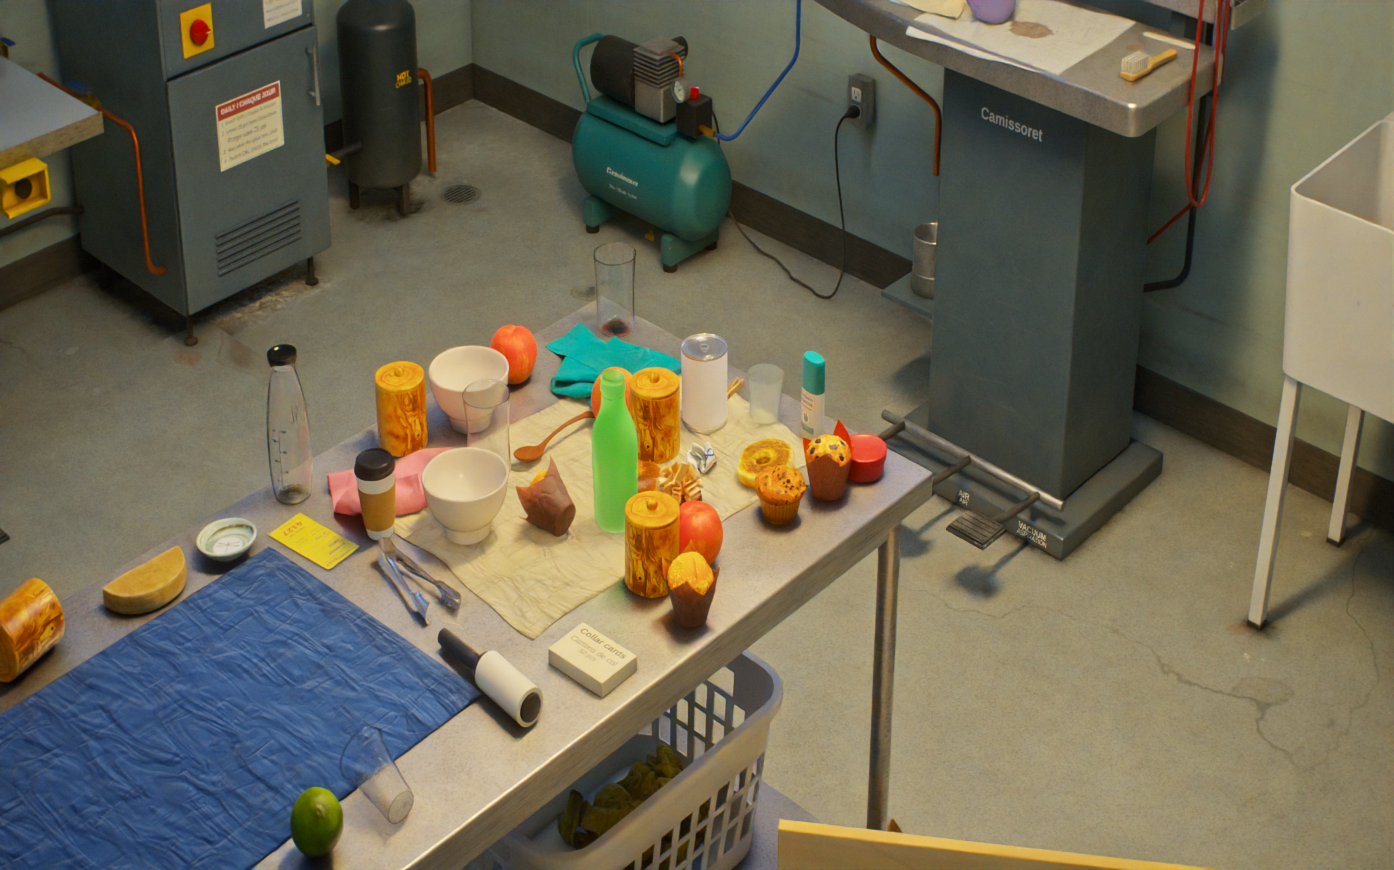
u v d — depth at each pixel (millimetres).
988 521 4700
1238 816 4144
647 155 5996
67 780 2719
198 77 5427
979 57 4595
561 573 3112
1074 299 4758
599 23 6534
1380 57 4657
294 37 5639
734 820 3564
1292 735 4348
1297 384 4405
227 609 3029
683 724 3777
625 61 6019
